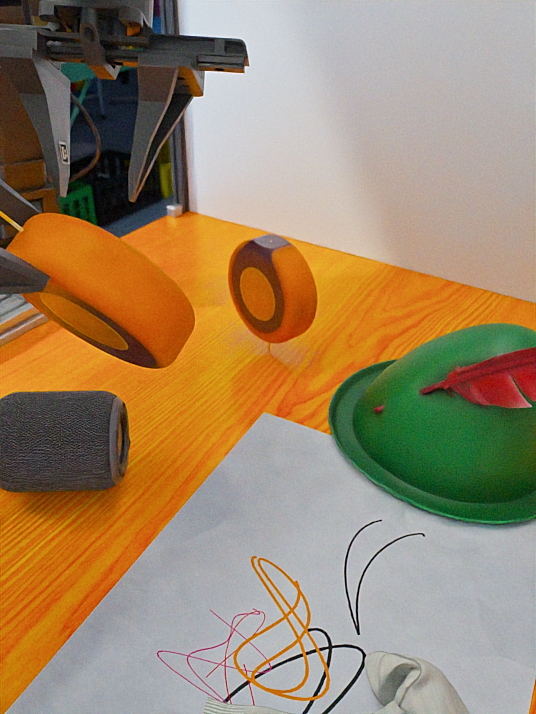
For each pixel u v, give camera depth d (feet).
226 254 3.212
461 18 2.466
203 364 2.416
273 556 1.691
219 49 1.225
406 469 1.892
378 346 2.537
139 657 1.455
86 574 1.637
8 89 2.042
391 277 3.032
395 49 2.651
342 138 2.964
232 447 2.039
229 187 3.447
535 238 2.709
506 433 1.761
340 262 3.157
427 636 1.508
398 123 2.790
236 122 3.230
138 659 1.451
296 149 3.120
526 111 2.498
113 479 1.766
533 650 1.483
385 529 1.772
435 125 2.710
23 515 1.795
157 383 2.313
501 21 2.399
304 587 1.614
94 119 14.298
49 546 1.708
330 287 2.940
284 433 2.097
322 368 2.407
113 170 10.451
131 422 2.132
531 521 1.804
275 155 3.199
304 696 1.387
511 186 2.661
